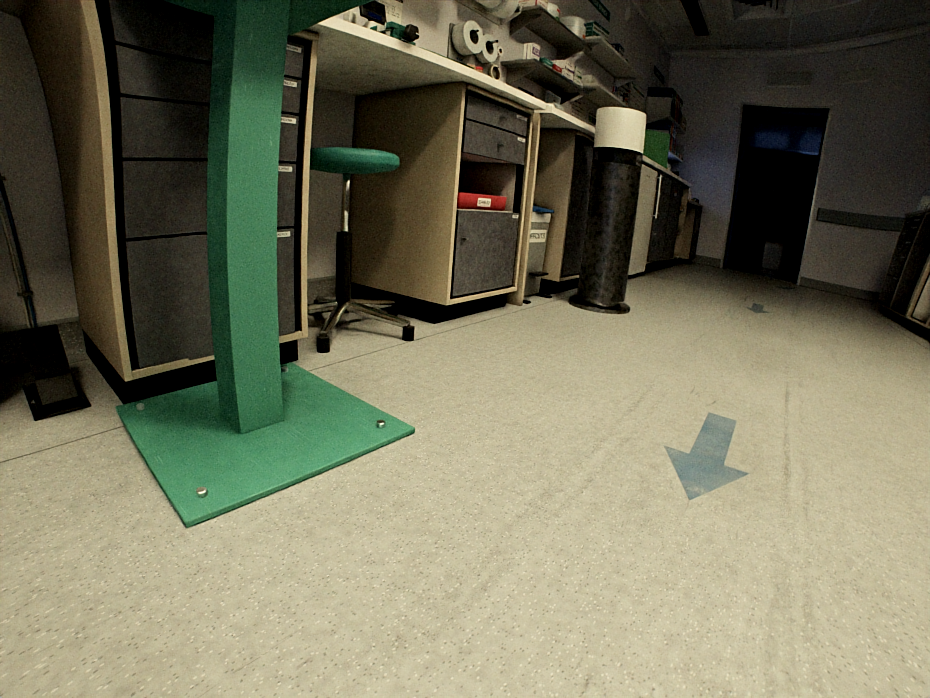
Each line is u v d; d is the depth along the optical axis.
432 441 0.920
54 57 0.812
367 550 0.610
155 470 0.687
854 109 4.049
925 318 2.686
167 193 0.827
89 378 1.010
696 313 2.389
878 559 0.598
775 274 5.782
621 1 3.573
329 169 1.351
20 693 0.359
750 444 0.972
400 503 0.721
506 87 1.550
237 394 0.816
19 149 0.948
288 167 1.047
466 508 0.723
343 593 0.529
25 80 0.931
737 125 4.815
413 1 1.826
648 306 2.432
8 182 0.946
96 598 0.446
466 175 2.067
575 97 3.154
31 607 0.428
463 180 2.083
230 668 0.398
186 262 0.903
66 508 0.574
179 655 0.400
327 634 0.464
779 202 7.138
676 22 4.202
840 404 1.238
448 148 1.544
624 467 0.868
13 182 0.953
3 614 0.421
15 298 1.007
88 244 0.888
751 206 7.410
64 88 0.815
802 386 1.379
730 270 5.256
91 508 0.584
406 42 1.143
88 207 0.837
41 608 0.428
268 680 0.394
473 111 1.536
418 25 1.897
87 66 0.679
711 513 0.724
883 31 3.818
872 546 0.625
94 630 0.411
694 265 5.193
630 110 1.900
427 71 1.346
